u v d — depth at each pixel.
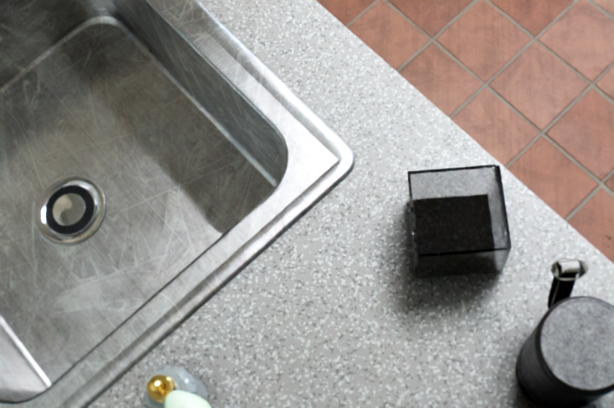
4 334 0.982
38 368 0.971
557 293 0.696
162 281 1.001
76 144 1.092
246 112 0.934
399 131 0.868
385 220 0.829
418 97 0.881
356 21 1.975
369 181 0.848
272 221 0.838
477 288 0.791
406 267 0.807
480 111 1.845
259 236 0.832
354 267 0.812
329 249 0.823
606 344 0.629
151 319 0.809
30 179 1.077
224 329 0.800
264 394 0.770
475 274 0.796
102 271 1.014
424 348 0.772
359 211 0.836
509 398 0.745
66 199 1.056
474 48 1.912
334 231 0.830
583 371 0.622
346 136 0.872
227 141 1.070
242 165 1.054
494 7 1.953
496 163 0.841
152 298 0.819
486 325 0.775
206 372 0.785
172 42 1.000
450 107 1.857
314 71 0.908
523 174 1.773
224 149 1.066
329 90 0.896
